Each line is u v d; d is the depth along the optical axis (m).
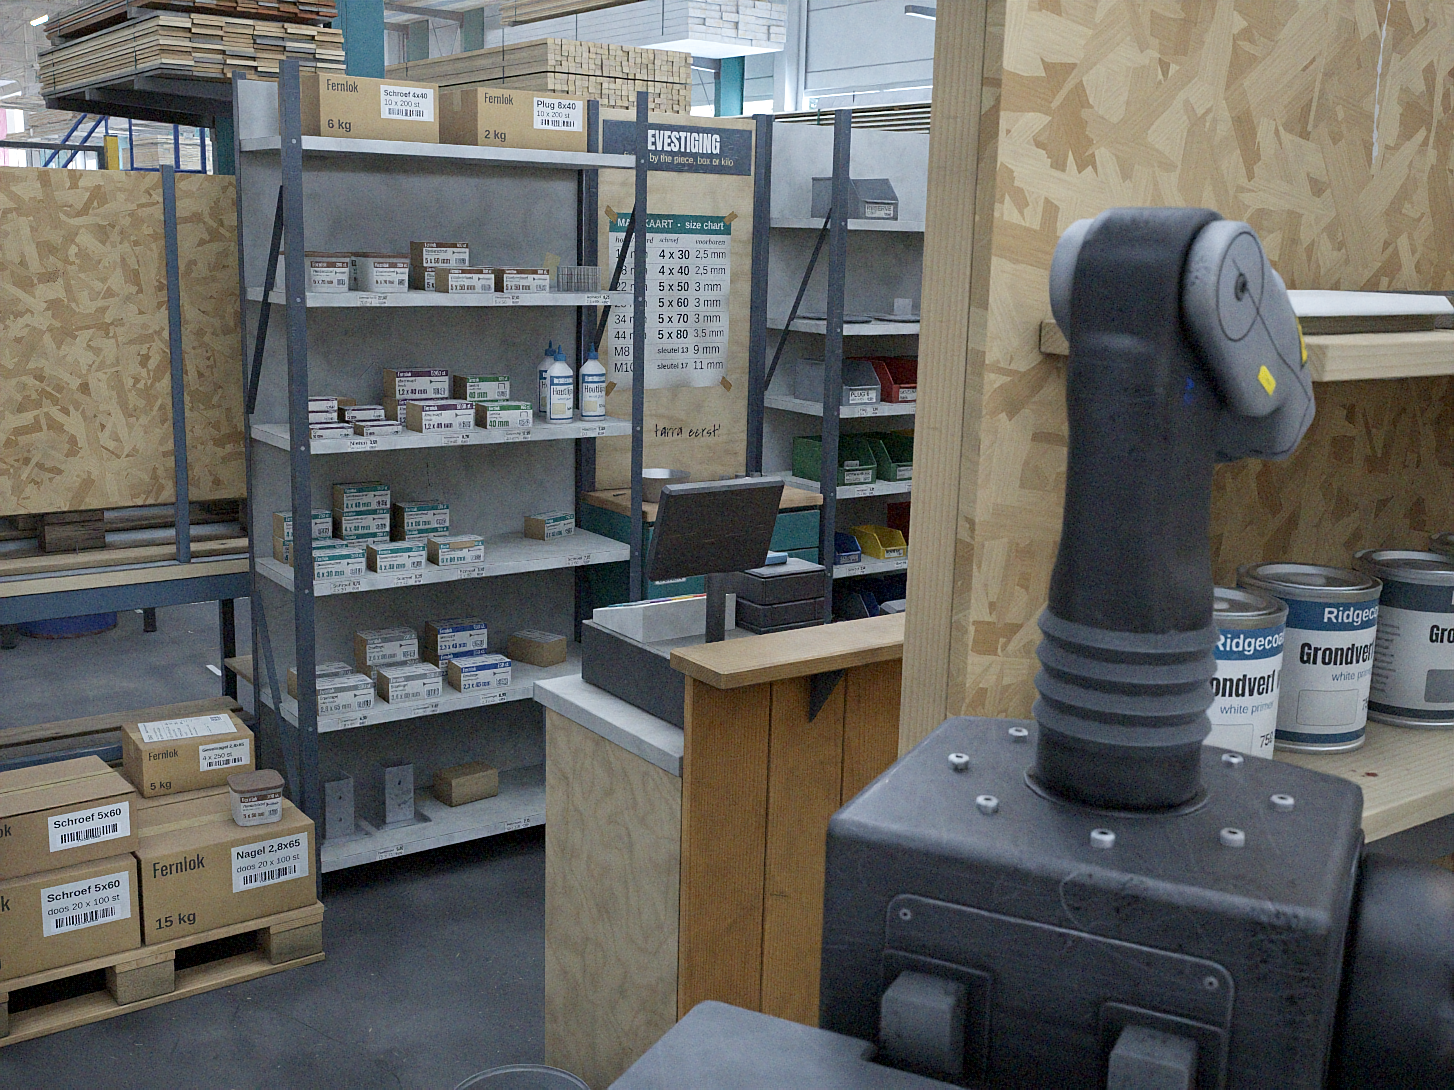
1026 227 1.019
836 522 5.008
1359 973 0.534
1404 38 1.224
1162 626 0.544
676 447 4.573
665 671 2.445
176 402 3.875
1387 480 1.322
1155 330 0.524
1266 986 0.487
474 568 3.874
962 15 1.008
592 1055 2.630
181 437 3.898
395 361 4.028
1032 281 1.031
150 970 3.301
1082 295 0.540
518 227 4.165
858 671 2.462
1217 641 0.558
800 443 4.701
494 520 4.280
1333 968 0.519
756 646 2.323
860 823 0.545
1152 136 1.074
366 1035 3.225
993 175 0.997
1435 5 1.240
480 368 4.173
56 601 3.797
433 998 3.387
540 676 4.128
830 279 4.399
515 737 4.444
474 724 4.358
